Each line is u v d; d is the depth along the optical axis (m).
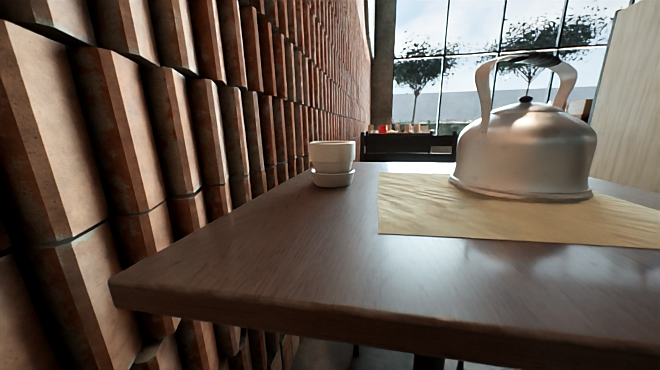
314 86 1.034
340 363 0.856
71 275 0.225
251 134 0.549
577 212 0.272
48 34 0.221
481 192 0.351
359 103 2.847
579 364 0.115
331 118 1.326
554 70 0.394
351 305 0.135
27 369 0.207
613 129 2.130
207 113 0.395
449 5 4.663
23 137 0.191
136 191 0.280
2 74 0.180
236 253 0.194
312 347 0.920
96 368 0.249
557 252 0.189
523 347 0.118
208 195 0.432
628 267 0.167
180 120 0.338
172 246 0.208
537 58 0.338
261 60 0.608
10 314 0.198
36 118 0.196
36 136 0.197
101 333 0.249
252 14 0.517
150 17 0.315
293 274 0.165
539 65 0.367
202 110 0.392
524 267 0.169
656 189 1.782
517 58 0.339
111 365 0.260
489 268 0.169
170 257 0.190
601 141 2.243
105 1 0.255
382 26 4.907
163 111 0.324
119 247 0.301
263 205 0.316
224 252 0.196
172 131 0.333
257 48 0.538
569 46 4.485
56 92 0.218
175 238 0.378
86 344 0.241
